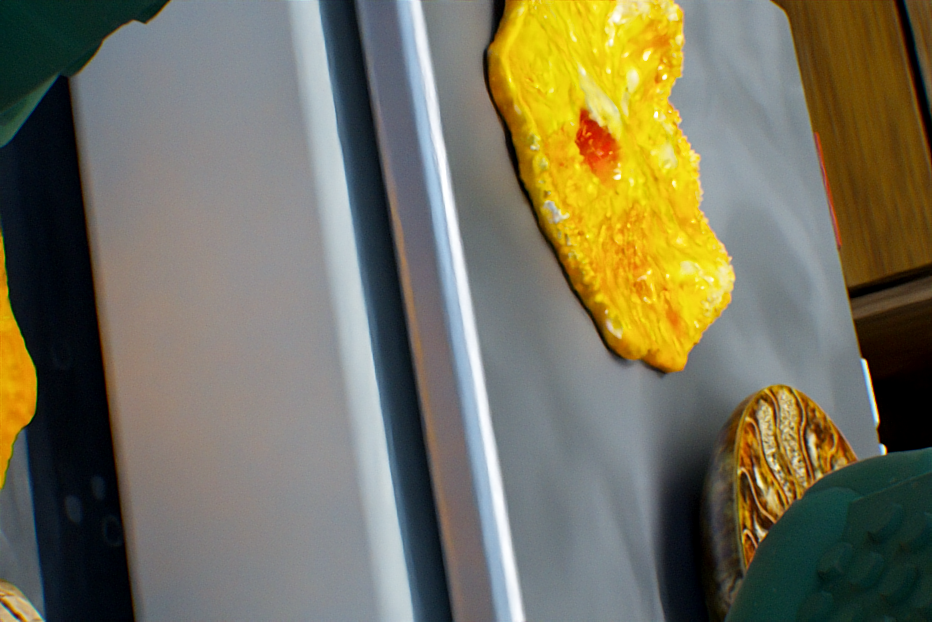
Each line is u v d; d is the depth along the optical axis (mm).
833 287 515
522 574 340
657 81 433
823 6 1902
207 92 372
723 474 387
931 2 1857
